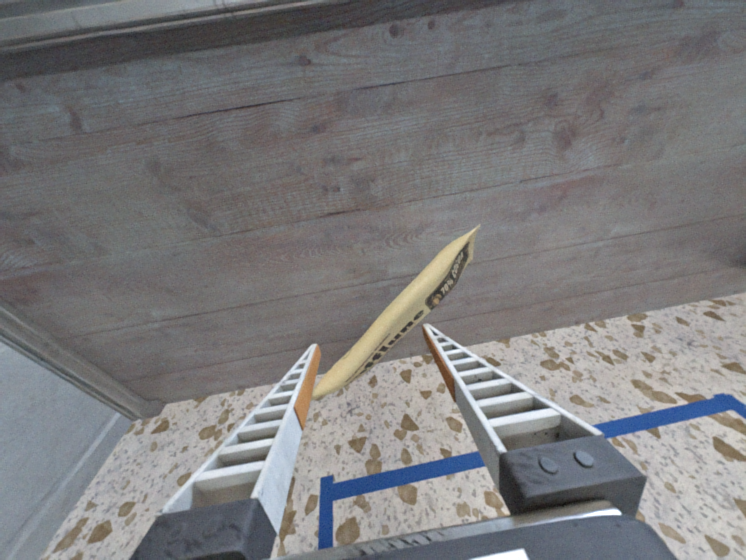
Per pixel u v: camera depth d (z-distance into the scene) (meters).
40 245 0.312
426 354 0.562
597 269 0.471
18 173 0.265
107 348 0.428
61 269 0.334
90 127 0.251
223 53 0.232
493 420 0.086
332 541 0.330
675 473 0.340
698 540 0.289
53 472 0.896
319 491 0.377
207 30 0.222
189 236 0.330
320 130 0.278
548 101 0.291
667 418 0.395
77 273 0.340
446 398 0.471
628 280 0.503
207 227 0.326
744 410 0.389
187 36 0.222
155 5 0.191
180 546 0.066
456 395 0.113
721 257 0.498
